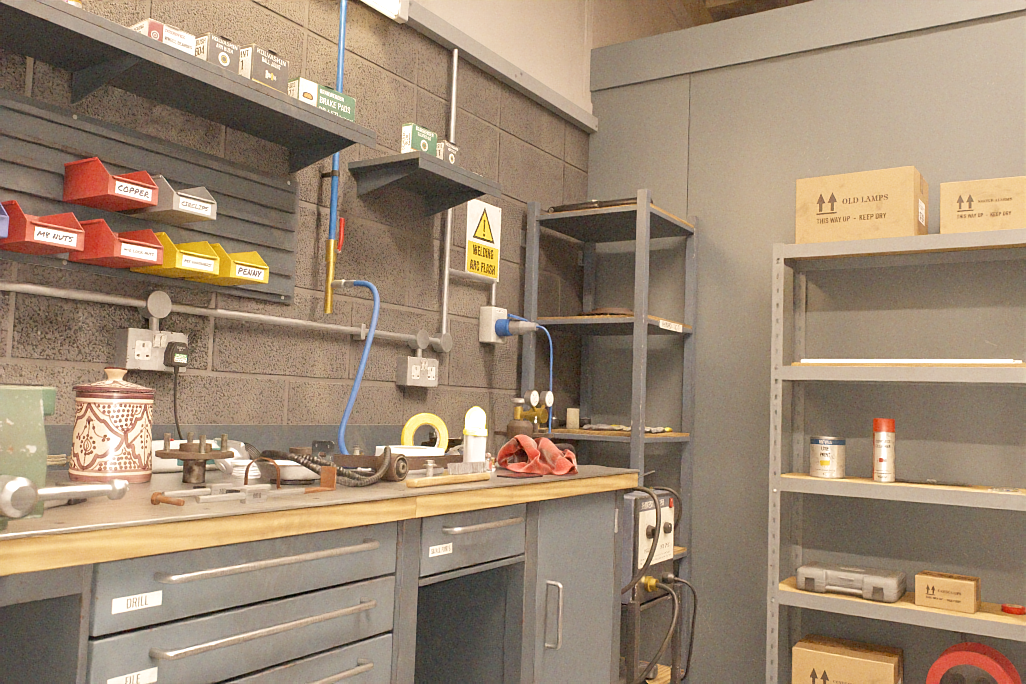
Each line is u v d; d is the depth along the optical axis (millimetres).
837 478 2812
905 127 2955
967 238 2568
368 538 1477
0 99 1618
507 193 3106
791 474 2938
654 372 3391
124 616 1098
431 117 2742
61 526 1015
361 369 2088
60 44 1617
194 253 1781
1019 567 2680
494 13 3055
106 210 1787
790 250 2850
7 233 1475
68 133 1740
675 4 4407
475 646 1975
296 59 2267
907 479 2774
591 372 3499
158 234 1785
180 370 1915
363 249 2478
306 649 1357
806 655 2752
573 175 3515
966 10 2864
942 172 2881
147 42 1612
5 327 1647
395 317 2592
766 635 3082
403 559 1554
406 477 1831
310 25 2311
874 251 2707
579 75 3578
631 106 3532
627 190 3514
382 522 1470
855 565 2938
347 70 2428
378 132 2535
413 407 2659
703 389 3277
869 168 3009
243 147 2121
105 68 1695
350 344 2433
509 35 3135
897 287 2931
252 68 1869
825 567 2824
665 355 3371
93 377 1795
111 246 1643
